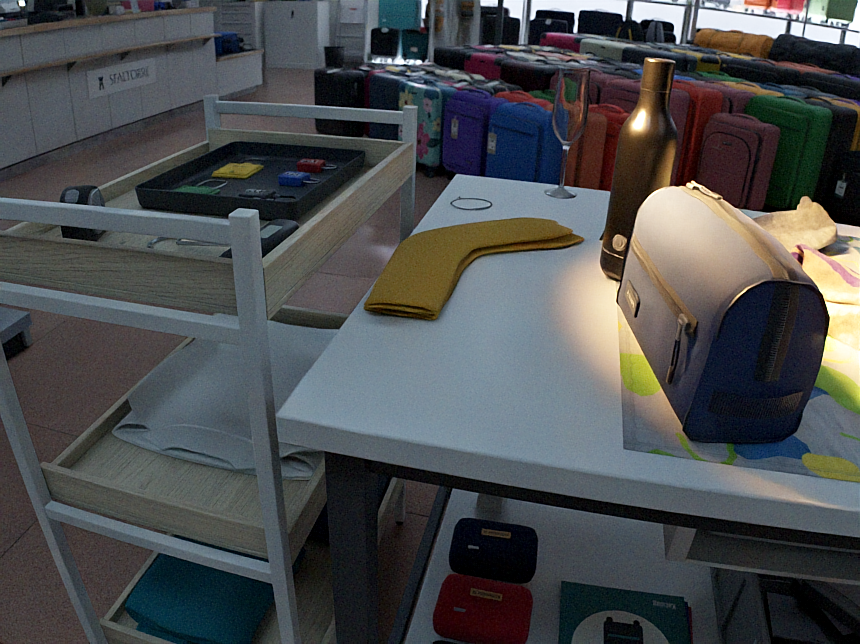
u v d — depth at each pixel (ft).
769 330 1.535
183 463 2.938
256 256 1.835
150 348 6.785
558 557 3.740
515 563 3.485
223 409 3.241
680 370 1.737
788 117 10.859
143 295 2.052
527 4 26.302
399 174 3.236
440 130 12.476
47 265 2.100
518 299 2.488
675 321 1.775
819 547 1.931
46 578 4.048
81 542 4.367
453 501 4.140
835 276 2.575
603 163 11.005
